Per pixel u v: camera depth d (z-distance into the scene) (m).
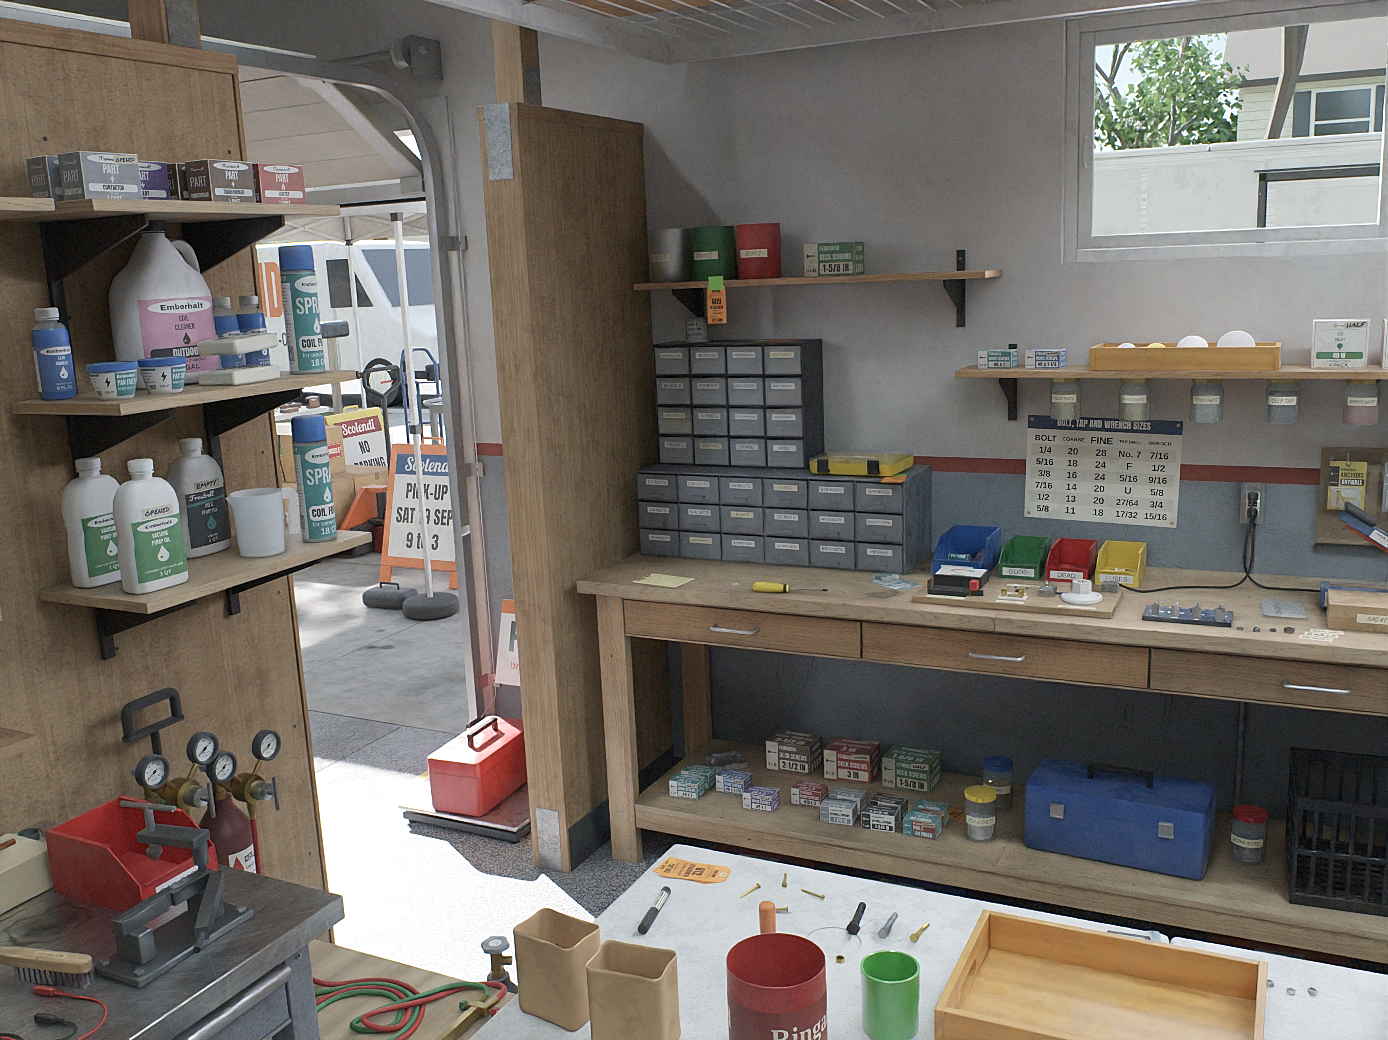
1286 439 3.227
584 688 3.731
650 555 3.846
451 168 4.213
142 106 2.212
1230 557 3.348
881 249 3.611
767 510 3.628
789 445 3.679
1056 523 3.543
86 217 1.967
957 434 3.621
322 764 4.618
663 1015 1.623
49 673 2.104
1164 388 3.338
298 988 1.783
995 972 1.796
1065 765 3.371
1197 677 2.889
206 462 2.258
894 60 3.483
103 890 1.785
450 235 4.267
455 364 4.319
